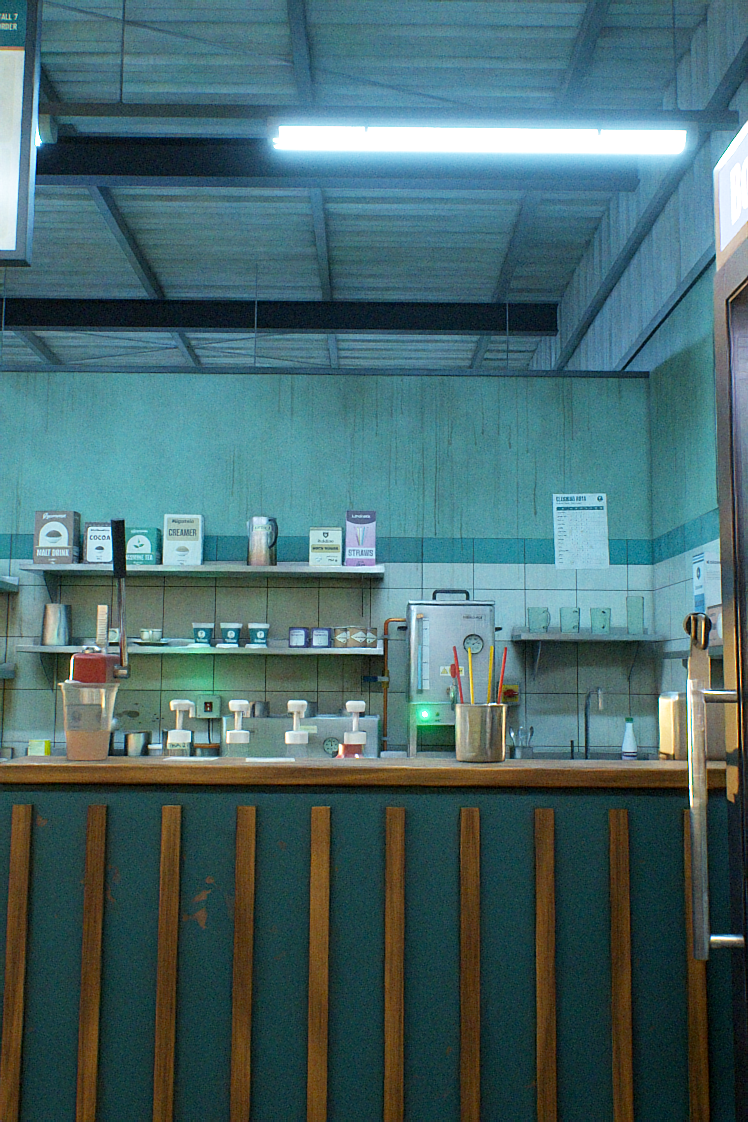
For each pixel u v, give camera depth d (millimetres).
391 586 4234
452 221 5515
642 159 4637
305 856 1610
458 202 5312
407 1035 1582
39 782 1610
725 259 1445
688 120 3054
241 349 7692
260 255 5973
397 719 4177
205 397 4314
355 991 1588
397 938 1589
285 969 1591
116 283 6415
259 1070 1575
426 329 6435
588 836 1616
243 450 4291
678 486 3909
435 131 3034
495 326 6488
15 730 4161
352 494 4274
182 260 6094
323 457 4290
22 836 1601
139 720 4169
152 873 1605
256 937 1596
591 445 4304
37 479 4272
